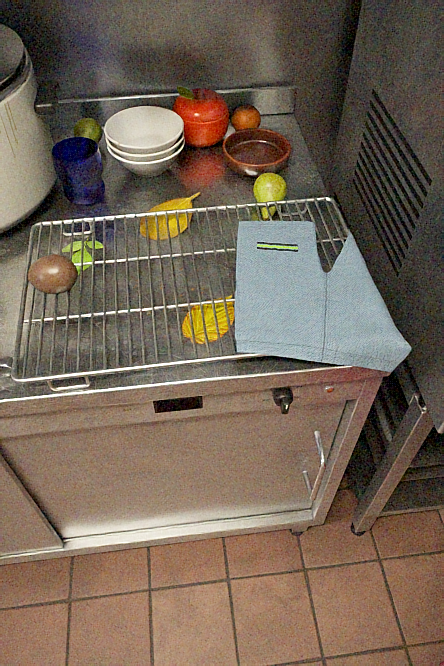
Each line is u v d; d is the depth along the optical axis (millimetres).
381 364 768
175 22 1063
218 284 870
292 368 762
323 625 1329
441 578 1398
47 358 775
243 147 1116
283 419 948
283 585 1388
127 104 1155
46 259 772
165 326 813
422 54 812
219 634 1317
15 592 1379
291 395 813
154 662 1281
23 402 735
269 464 1085
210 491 1154
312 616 1341
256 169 1035
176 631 1322
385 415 1337
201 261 905
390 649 1297
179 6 1042
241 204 948
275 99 1188
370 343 747
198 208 941
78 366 723
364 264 846
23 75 834
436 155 799
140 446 960
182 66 1131
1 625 1330
